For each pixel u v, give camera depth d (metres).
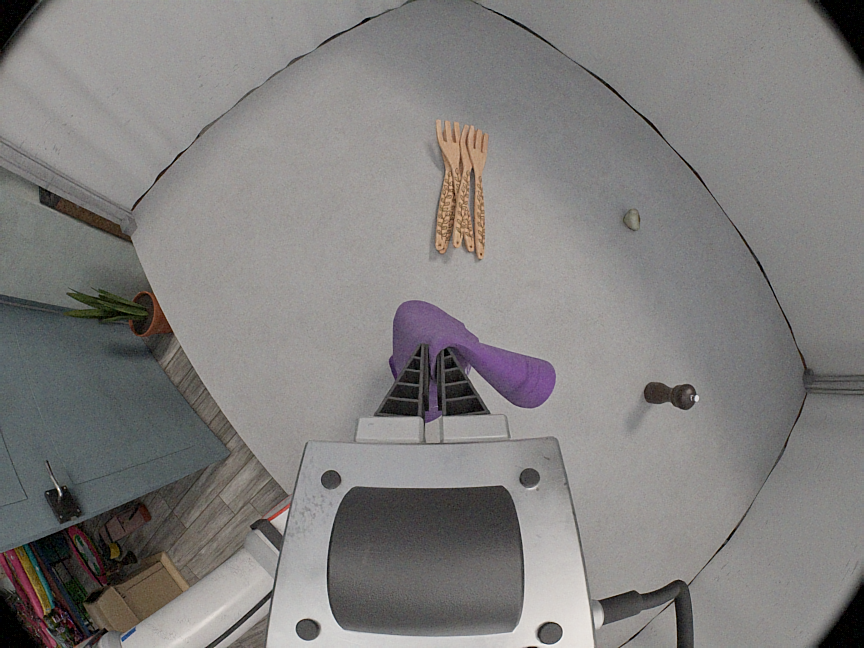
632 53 0.517
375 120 0.638
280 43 0.592
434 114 0.639
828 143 0.218
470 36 0.675
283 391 0.575
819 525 0.259
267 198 0.619
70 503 0.427
